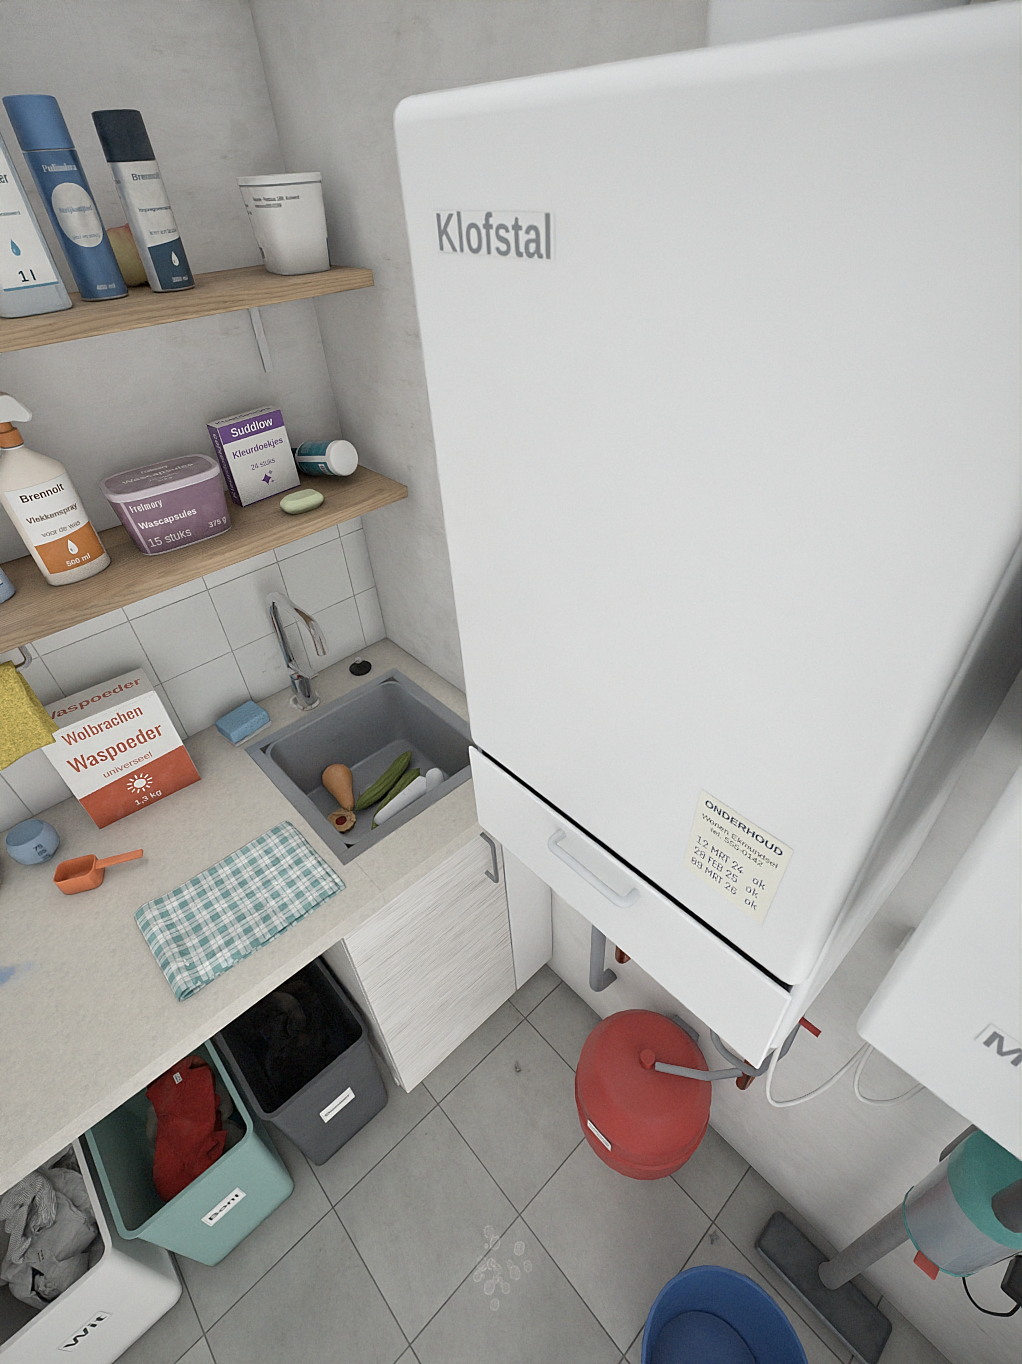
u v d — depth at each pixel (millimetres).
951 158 228
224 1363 1293
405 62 787
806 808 419
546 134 337
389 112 843
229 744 1371
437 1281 1371
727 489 354
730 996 590
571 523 459
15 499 883
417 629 1497
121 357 1027
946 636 306
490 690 665
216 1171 1215
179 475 1009
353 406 1249
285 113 998
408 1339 1306
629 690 498
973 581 287
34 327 753
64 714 1106
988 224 229
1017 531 271
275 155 1047
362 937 1153
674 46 568
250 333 1136
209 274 1031
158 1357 1304
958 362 253
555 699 581
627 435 388
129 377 1045
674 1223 1425
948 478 274
